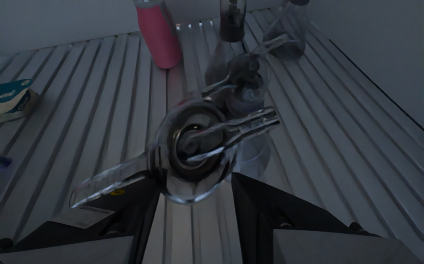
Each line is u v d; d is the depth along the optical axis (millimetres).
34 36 456
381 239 61
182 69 448
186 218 257
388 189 290
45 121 351
